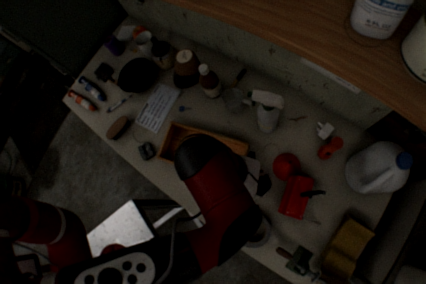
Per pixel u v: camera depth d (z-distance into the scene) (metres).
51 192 1.918
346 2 0.292
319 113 0.794
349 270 0.600
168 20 0.895
